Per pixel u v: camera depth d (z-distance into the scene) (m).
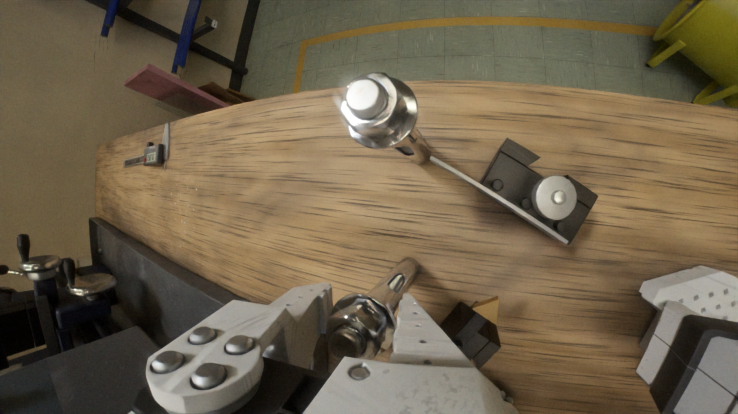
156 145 0.279
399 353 0.056
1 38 0.374
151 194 0.312
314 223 0.194
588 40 0.742
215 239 0.245
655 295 0.096
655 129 0.103
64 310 0.200
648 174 0.107
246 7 1.314
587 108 0.120
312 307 0.088
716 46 0.393
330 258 0.190
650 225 0.107
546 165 0.133
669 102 0.098
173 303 0.295
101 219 0.440
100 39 0.646
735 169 0.082
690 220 0.096
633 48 0.669
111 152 0.409
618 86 0.714
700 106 0.090
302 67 1.259
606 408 0.114
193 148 0.259
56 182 0.601
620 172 0.114
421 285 0.165
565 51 0.787
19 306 0.167
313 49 1.231
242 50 1.383
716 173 0.088
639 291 0.109
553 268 0.133
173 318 0.300
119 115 0.797
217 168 0.240
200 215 0.255
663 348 0.074
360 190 0.179
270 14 1.357
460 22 0.944
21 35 0.417
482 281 0.150
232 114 0.229
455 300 0.157
